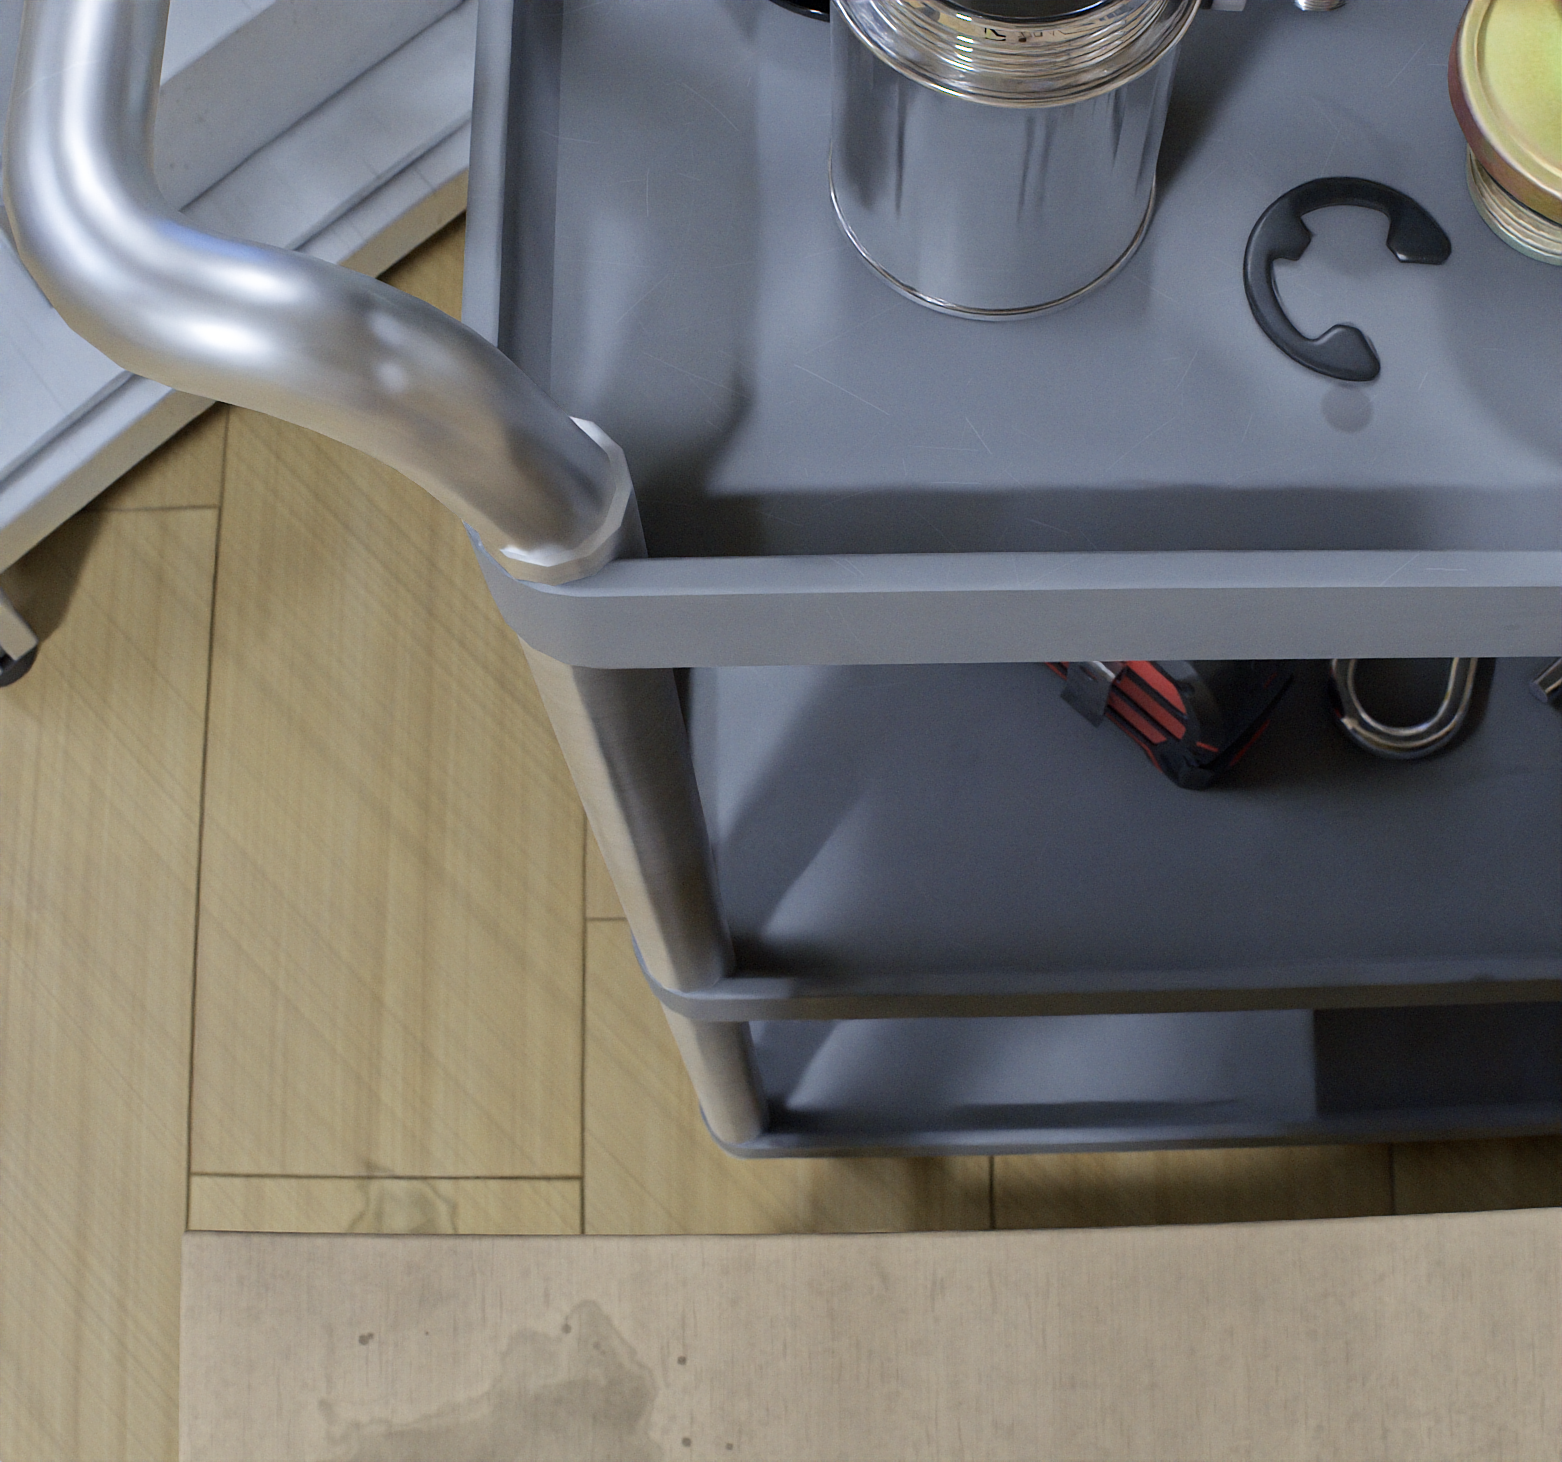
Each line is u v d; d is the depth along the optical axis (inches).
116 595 49.96
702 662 16.26
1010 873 28.67
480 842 48.45
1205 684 26.05
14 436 44.57
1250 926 28.44
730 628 15.63
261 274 12.77
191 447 50.82
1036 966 28.37
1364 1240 17.04
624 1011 47.48
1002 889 28.62
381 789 48.77
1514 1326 16.84
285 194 45.77
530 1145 46.85
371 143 46.02
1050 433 16.16
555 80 16.93
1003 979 27.46
